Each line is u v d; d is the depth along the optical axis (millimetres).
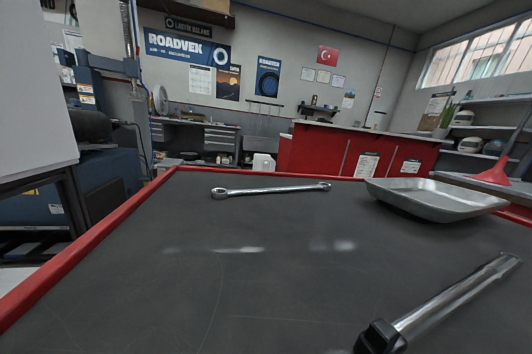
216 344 93
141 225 181
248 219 218
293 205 274
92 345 87
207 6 2689
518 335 119
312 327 107
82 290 111
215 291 122
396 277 156
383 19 3470
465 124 2807
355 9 3297
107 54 1419
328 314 116
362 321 115
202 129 3655
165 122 2904
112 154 1340
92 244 143
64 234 1180
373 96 4035
